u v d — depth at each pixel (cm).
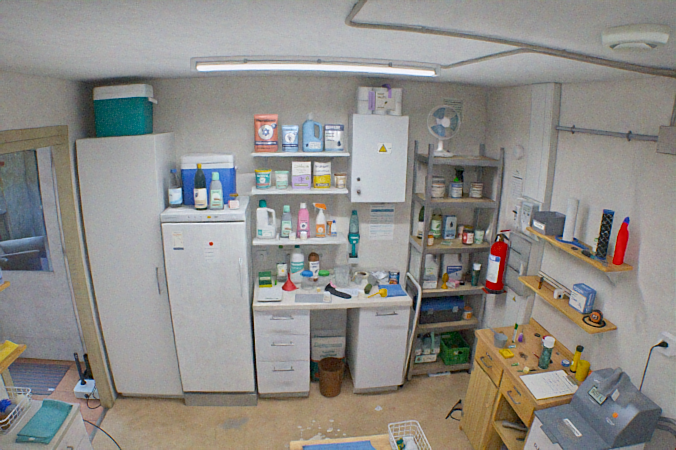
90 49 138.8
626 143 168.7
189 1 89.5
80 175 245.3
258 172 292.9
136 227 259.0
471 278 325.7
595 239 185.8
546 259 242.5
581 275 207.0
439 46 148.2
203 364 285.2
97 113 243.6
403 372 323.8
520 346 230.9
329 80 297.6
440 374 340.5
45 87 202.2
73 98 237.9
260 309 281.6
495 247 282.5
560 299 209.8
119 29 111.8
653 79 149.0
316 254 319.3
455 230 328.0
